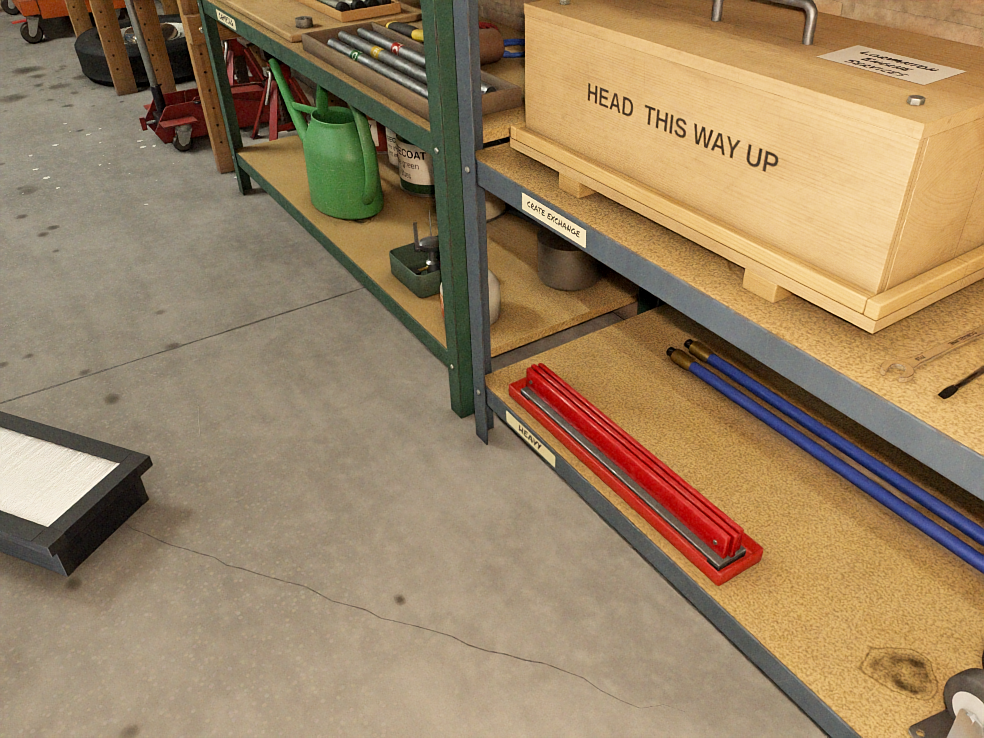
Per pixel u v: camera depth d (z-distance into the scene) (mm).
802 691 890
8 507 1194
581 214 963
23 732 999
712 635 1081
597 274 1569
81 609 1144
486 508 1278
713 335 1432
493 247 1718
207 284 1869
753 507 1099
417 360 1605
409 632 1098
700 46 808
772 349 755
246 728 994
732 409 1267
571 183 997
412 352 1628
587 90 934
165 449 1412
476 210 1145
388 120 1300
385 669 1054
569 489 1307
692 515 1028
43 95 3033
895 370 701
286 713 1008
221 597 1154
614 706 1003
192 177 2374
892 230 674
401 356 1617
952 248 745
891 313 711
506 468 1350
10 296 1849
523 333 1453
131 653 1084
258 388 1546
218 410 1495
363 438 1421
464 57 1034
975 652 914
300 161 2131
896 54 765
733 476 1148
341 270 1905
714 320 809
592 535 1227
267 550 1221
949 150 661
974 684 777
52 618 1133
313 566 1194
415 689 1029
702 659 1053
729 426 1235
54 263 1971
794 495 1115
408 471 1351
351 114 1830
